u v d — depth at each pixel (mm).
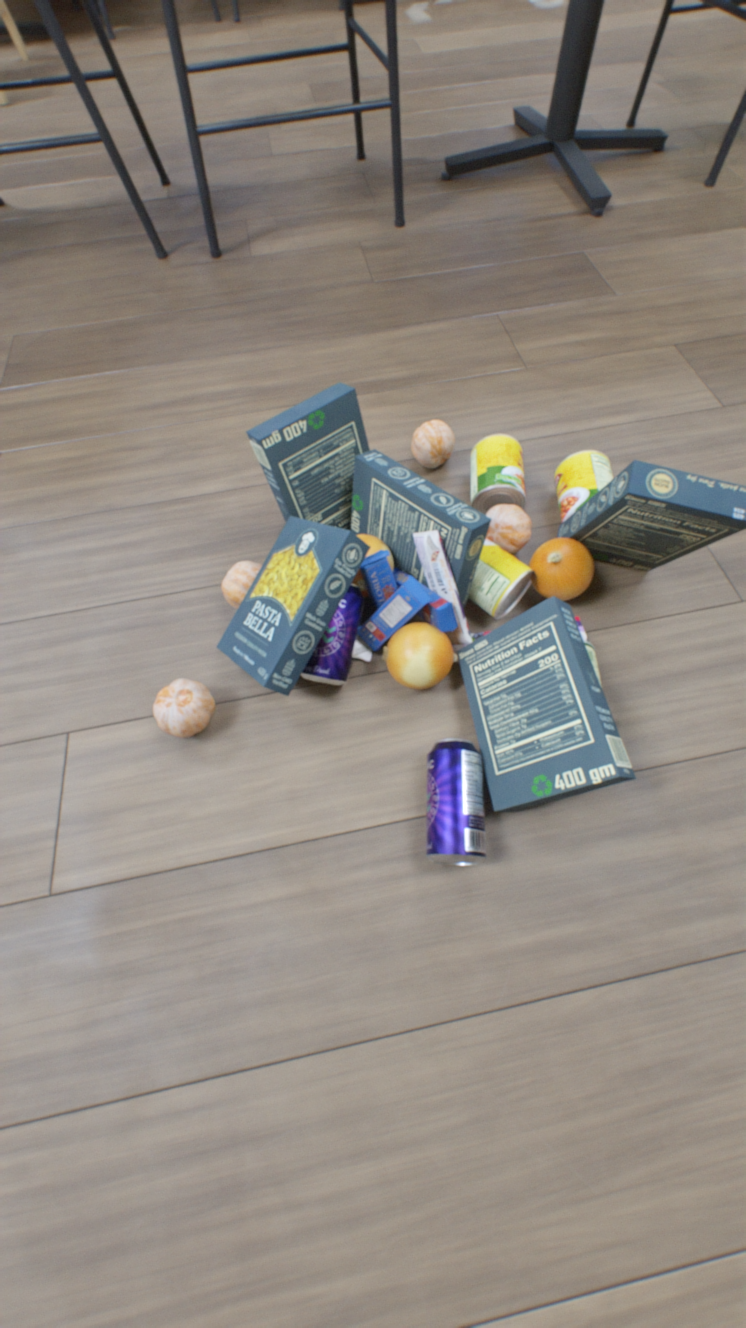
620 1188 394
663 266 1028
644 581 664
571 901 490
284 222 1180
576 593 609
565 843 515
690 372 865
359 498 632
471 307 984
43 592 693
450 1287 373
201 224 1191
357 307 999
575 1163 402
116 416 866
